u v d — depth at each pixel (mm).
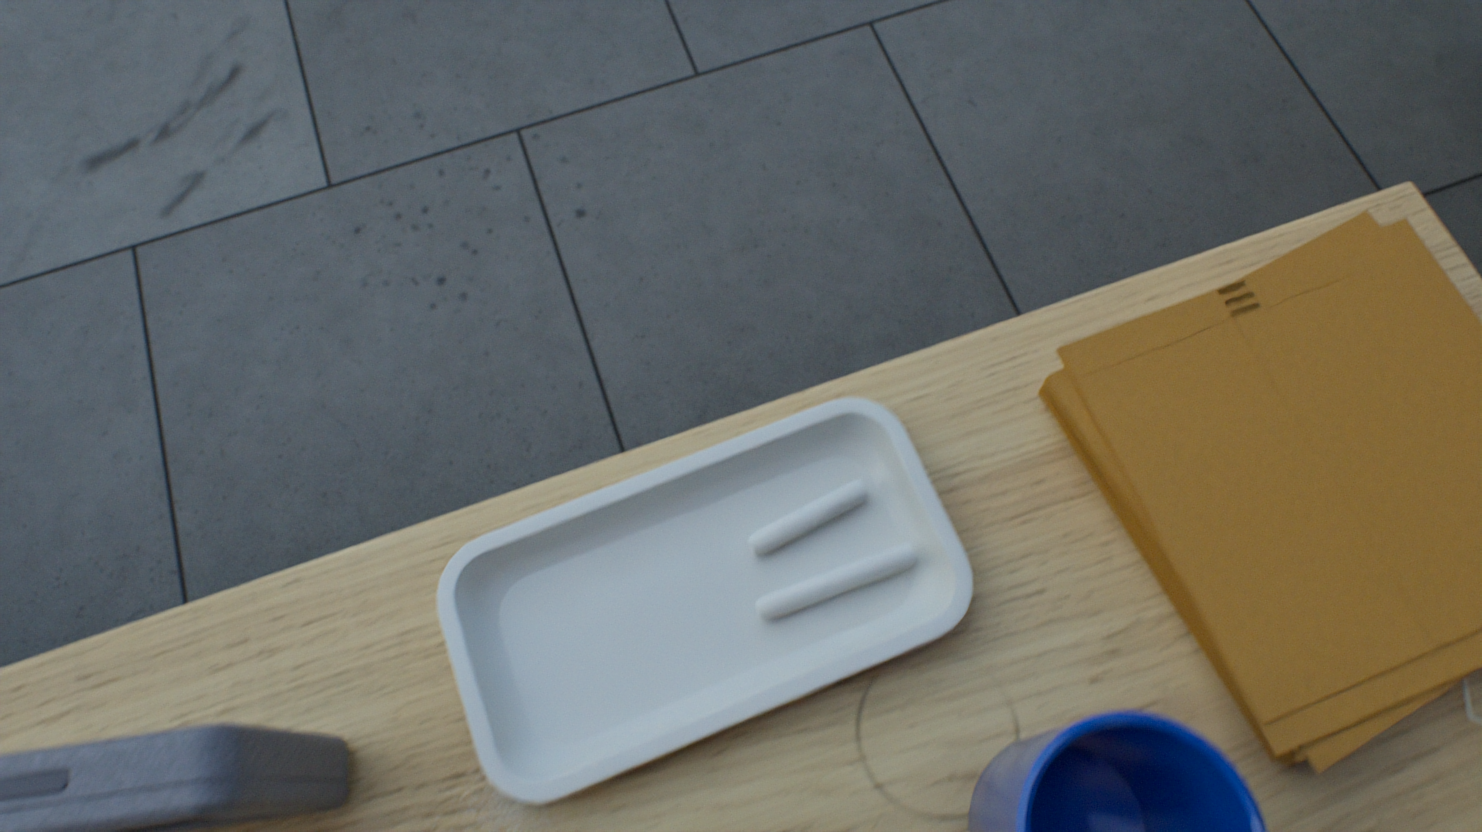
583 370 1386
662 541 424
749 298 1423
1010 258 1441
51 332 1420
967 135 1520
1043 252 1444
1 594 1282
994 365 454
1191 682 402
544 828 386
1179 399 417
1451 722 395
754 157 1511
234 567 1291
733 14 1613
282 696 405
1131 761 362
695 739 378
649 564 420
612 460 441
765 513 428
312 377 1388
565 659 407
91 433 1362
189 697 406
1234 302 433
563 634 410
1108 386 420
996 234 1456
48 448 1355
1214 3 1607
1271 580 389
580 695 401
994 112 1535
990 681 403
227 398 1378
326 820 388
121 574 1289
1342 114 1524
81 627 1265
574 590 417
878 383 452
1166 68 1561
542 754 392
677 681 403
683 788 390
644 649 408
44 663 411
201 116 1554
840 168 1502
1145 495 402
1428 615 383
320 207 1490
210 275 1450
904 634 391
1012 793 312
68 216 1490
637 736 390
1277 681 375
